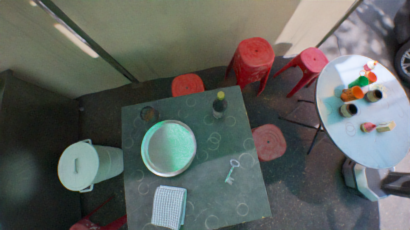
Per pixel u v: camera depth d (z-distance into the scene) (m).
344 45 1.780
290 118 1.527
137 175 0.706
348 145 0.730
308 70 1.190
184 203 0.647
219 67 1.696
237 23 1.083
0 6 0.507
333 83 0.826
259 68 1.007
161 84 1.648
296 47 1.564
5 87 0.800
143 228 0.642
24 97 0.952
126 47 1.078
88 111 1.575
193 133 0.758
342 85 0.823
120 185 1.369
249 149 0.734
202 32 1.119
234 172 0.706
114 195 1.345
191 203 0.671
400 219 1.208
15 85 0.892
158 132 0.758
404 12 1.371
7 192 0.705
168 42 1.137
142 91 1.629
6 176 0.727
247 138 0.748
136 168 0.715
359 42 1.797
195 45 1.253
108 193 1.349
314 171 1.381
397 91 0.811
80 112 1.573
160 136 0.753
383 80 0.832
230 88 0.823
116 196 1.342
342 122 0.763
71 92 1.475
